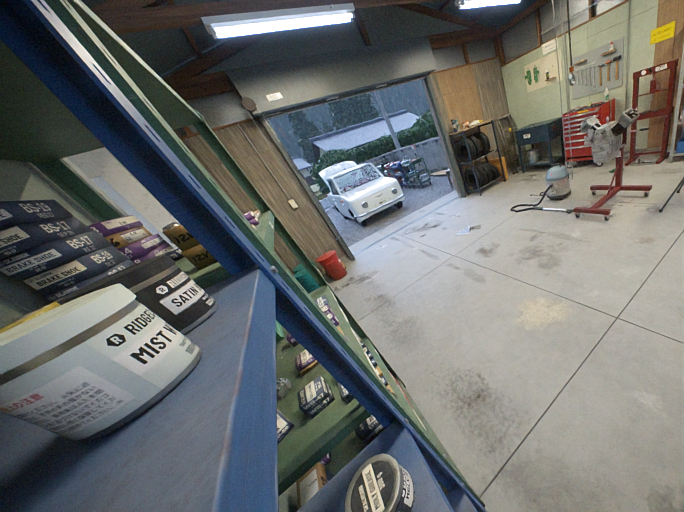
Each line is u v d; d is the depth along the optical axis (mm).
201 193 249
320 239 3850
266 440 110
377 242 4550
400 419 487
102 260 532
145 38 2059
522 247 2800
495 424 1339
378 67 3464
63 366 102
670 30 3091
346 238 5479
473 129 5038
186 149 314
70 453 114
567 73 4197
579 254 2366
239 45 2820
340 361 417
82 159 1301
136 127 209
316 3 2161
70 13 230
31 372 96
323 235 3861
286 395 682
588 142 2618
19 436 141
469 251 3118
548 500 1029
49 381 100
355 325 1413
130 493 85
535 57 4459
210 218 277
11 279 468
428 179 7540
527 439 1235
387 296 2819
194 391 124
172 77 2587
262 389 134
